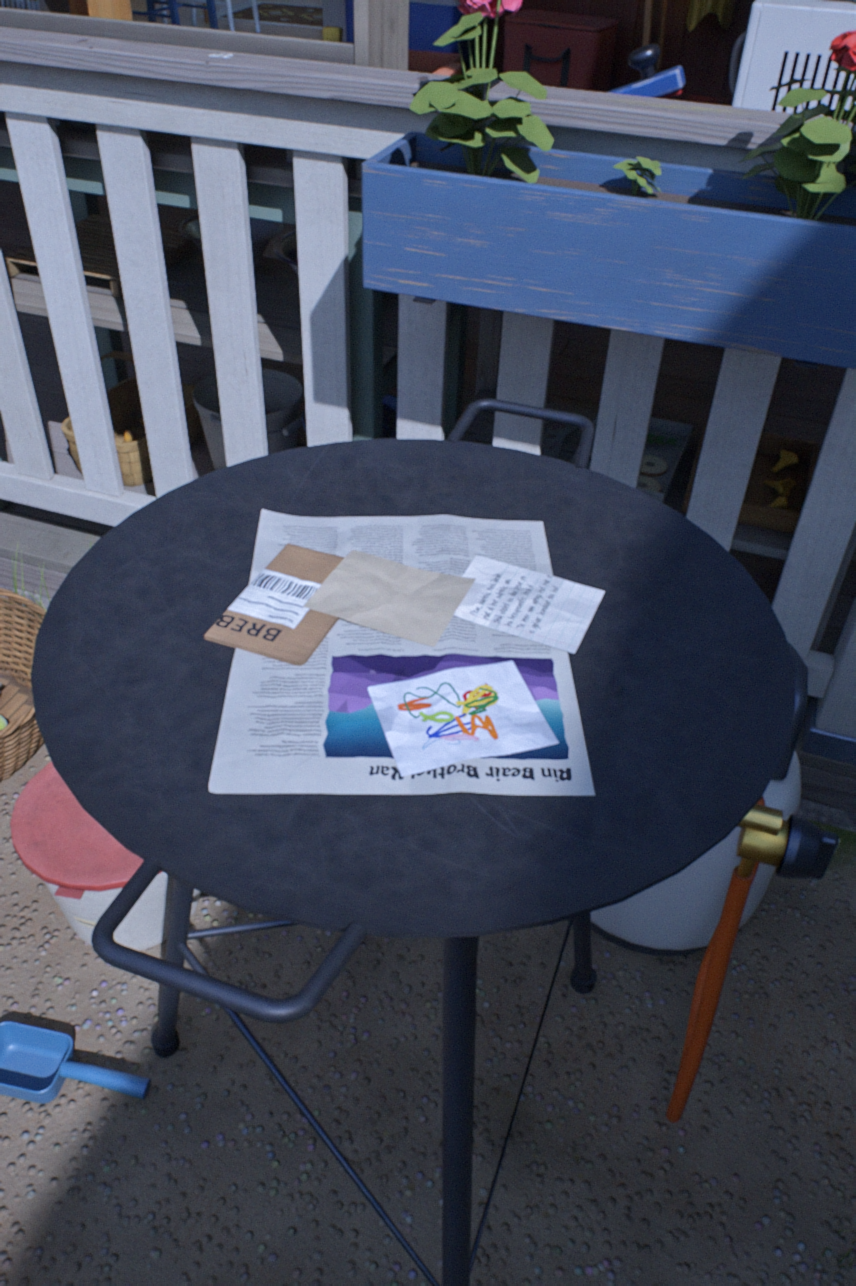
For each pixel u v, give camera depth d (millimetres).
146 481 2182
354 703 614
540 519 781
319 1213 1071
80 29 1394
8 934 1320
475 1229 1064
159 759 576
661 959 1320
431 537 752
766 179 1130
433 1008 1257
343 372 1536
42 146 1480
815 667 1553
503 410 866
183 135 1536
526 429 1488
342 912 486
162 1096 1162
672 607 700
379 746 588
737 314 1085
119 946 449
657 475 1735
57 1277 1018
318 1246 1047
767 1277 1037
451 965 604
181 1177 1095
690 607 699
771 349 1095
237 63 1277
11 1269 1023
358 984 1279
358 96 1247
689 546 740
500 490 809
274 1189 1089
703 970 1188
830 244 1013
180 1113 1148
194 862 507
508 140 1245
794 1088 1192
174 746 585
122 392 2317
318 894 498
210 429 2103
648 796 566
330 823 544
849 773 1610
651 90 1273
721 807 545
